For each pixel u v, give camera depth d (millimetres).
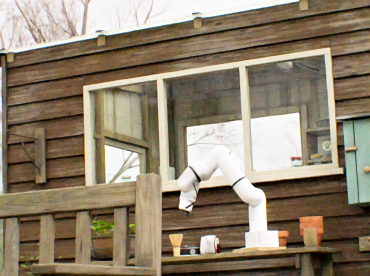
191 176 4606
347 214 4668
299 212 4778
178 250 4613
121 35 5371
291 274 4753
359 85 4742
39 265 2109
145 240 2535
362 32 4778
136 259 2533
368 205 4583
